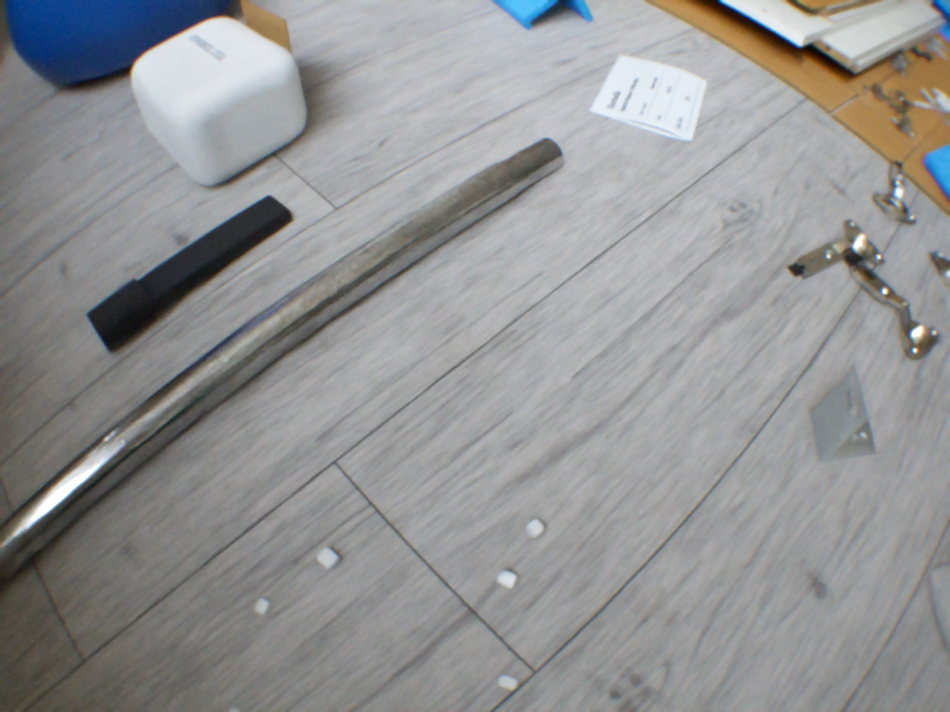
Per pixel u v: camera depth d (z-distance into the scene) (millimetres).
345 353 466
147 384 450
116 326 440
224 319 481
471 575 385
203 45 508
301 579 380
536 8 688
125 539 386
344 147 587
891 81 740
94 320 430
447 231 502
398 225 488
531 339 475
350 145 589
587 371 462
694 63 696
